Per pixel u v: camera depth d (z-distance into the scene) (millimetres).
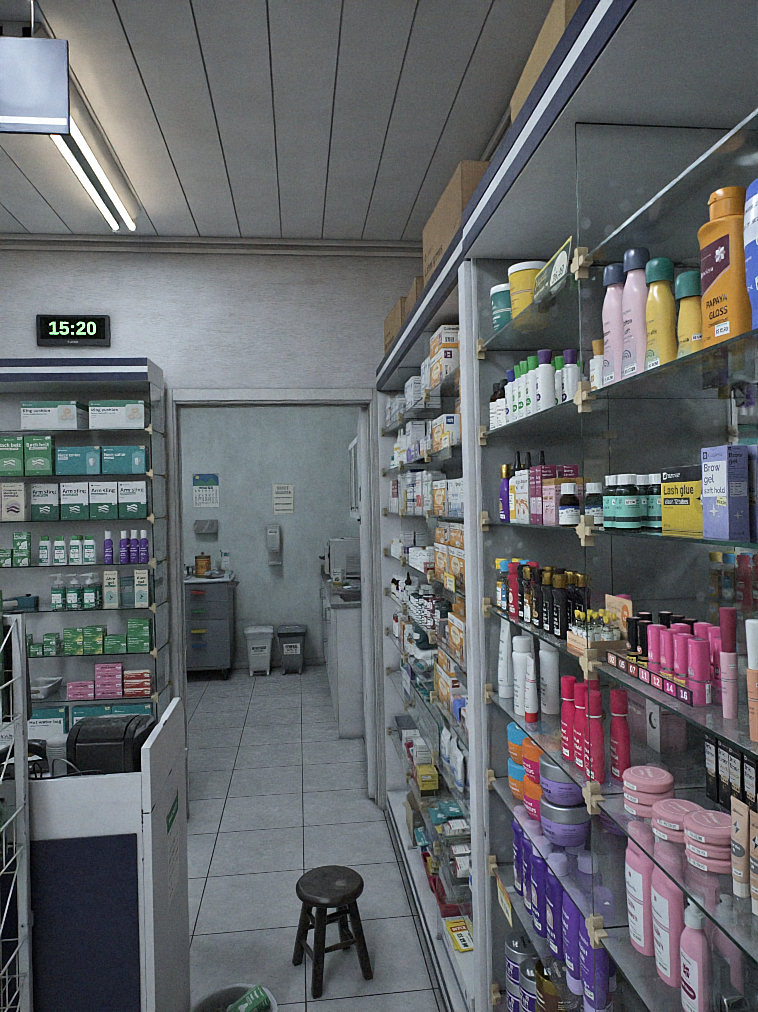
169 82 2219
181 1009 1778
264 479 6828
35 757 1765
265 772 4146
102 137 2535
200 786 3960
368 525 3735
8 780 1461
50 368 3102
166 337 3495
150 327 3487
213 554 6771
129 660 3416
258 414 6824
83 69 2144
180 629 3502
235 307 3534
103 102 2321
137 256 3481
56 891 1452
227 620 6312
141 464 3173
